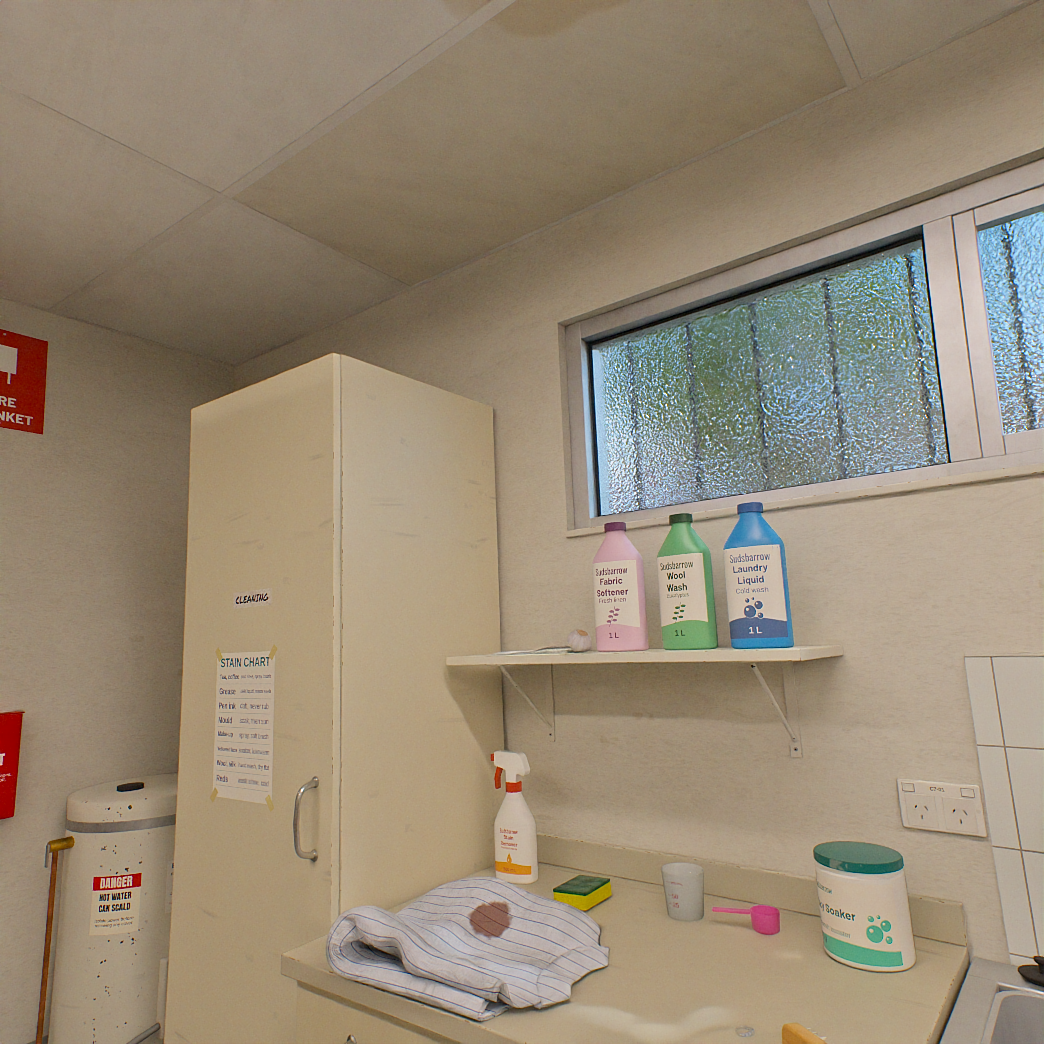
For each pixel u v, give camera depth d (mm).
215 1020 1510
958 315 1317
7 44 1280
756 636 1284
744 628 1297
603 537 1674
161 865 1897
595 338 1807
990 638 1215
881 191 1388
